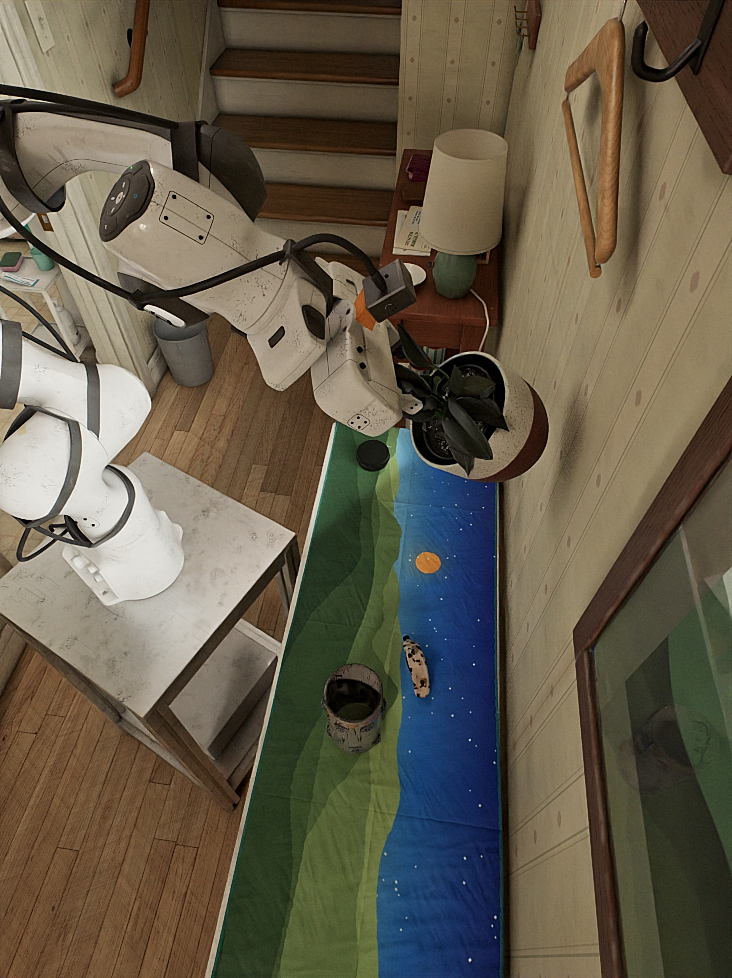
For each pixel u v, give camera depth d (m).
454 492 1.167
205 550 1.107
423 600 1.023
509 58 1.912
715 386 0.372
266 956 0.728
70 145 0.569
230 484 2.197
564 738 0.615
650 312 0.496
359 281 0.641
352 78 2.646
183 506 1.169
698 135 0.437
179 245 0.457
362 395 0.530
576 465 0.678
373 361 0.573
